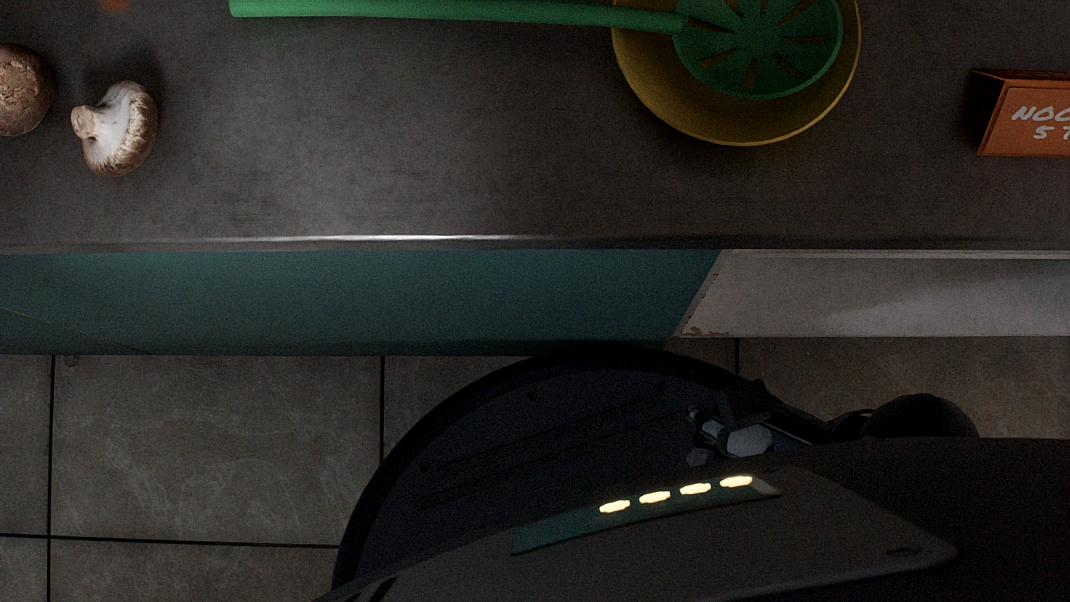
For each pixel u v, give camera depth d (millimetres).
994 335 1365
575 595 179
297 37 638
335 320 1086
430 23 636
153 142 611
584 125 627
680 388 1205
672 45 627
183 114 634
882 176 619
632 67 611
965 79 624
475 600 197
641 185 622
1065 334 1357
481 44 634
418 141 628
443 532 1195
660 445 1199
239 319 1081
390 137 629
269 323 1107
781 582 162
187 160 631
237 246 637
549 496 1196
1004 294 1361
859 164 620
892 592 152
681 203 620
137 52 640
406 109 631
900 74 625
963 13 629
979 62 625
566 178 624
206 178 629
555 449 1202
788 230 617
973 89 623
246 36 639
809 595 158
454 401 1214
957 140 620
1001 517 189
